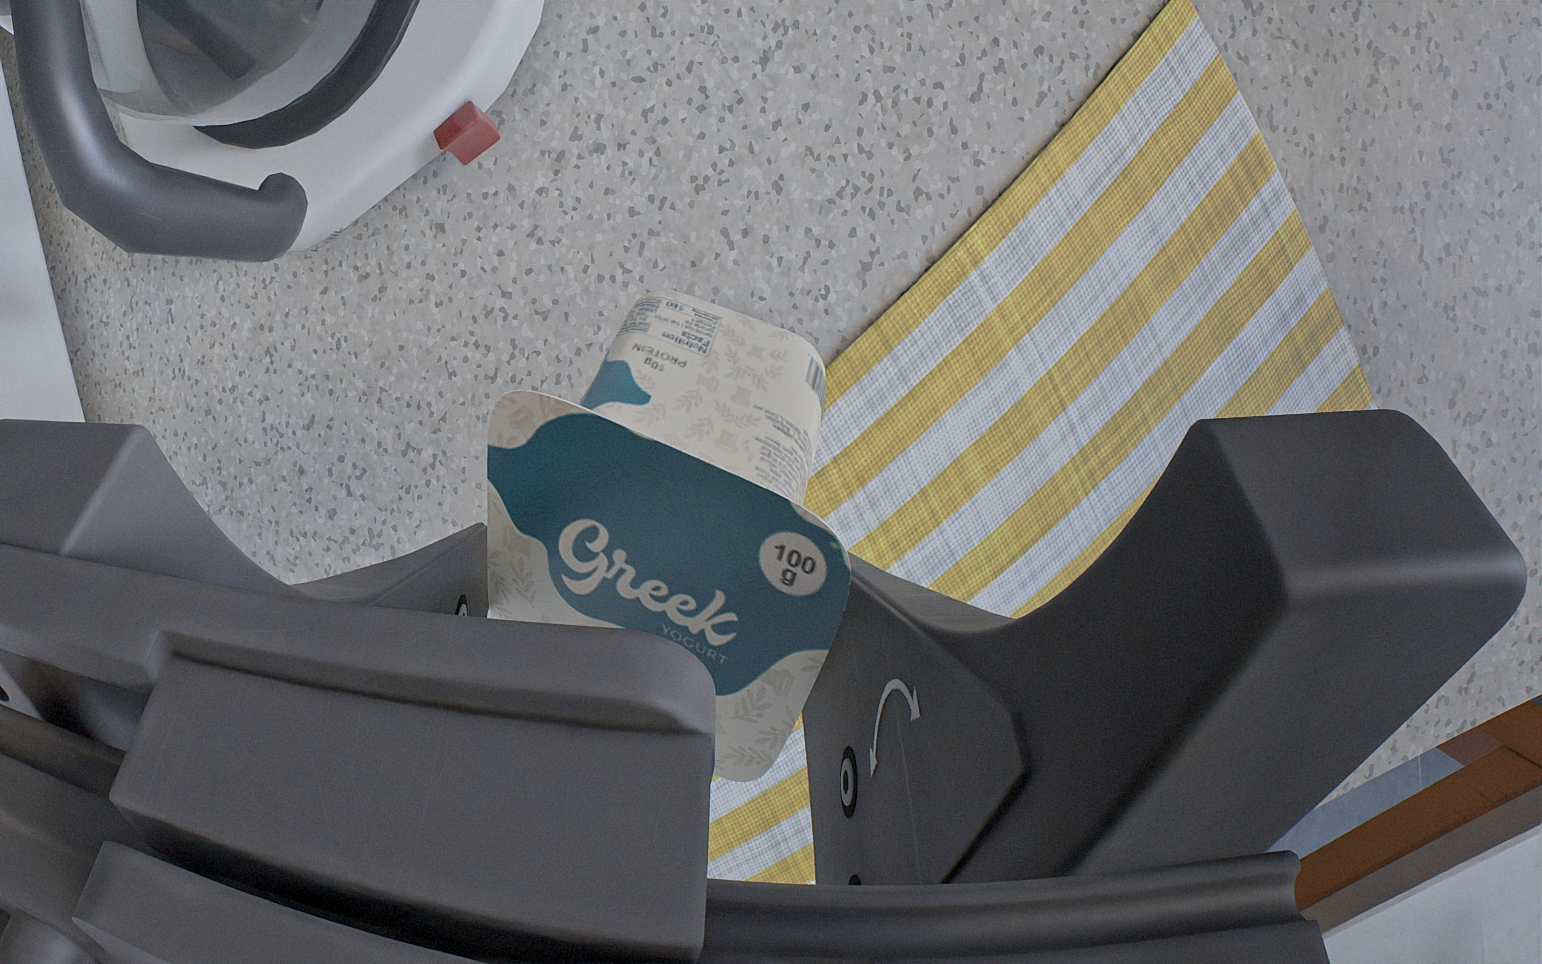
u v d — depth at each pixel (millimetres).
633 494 107
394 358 286
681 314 130
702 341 124
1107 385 143
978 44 163
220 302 332
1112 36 136
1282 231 102
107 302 374
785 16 199
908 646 65
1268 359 107
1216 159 116
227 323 331
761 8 203
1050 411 155
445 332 274
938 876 50
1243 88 108
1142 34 128
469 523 272
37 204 402
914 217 180
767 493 89
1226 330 116
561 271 248
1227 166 113
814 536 86
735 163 212
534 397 114
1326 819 378
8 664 50
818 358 117
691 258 222
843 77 190
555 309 250
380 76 240
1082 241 147
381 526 293
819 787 94
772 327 123
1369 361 84
